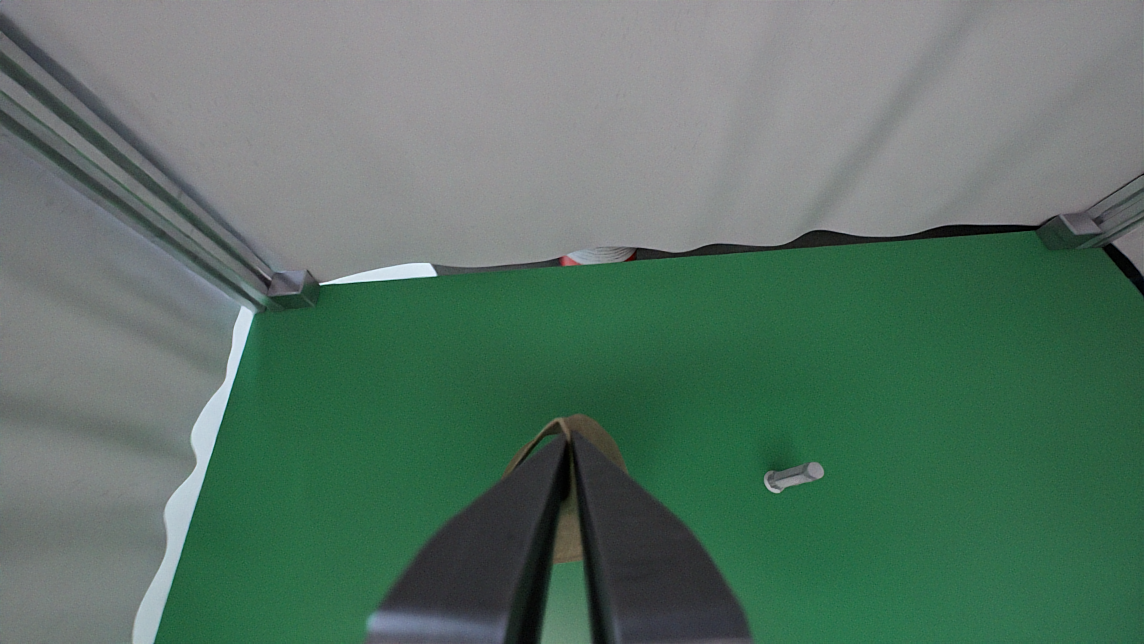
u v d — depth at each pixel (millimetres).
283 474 439
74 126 318
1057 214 583
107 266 378
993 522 422
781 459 449
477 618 59
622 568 68
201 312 474
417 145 388
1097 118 454
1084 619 384
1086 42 365
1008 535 416
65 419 339
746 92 376
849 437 461
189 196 433
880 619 383
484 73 334
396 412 471
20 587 298
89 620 344
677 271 564
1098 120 456
